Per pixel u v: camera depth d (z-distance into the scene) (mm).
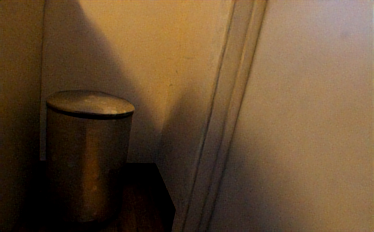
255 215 444
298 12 387
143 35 800
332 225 294
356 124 279
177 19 828
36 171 761
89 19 717
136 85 848
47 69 715
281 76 415
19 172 597
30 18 558
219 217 573
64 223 603
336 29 316
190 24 727
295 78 382
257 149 461
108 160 601
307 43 364
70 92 592
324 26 335
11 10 449
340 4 313
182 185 622
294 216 355
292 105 383
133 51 804
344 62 301
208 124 530
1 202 496
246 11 473
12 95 504
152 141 950
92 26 727
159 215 779
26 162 648
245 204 478
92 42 742
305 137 352
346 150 288
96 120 542
